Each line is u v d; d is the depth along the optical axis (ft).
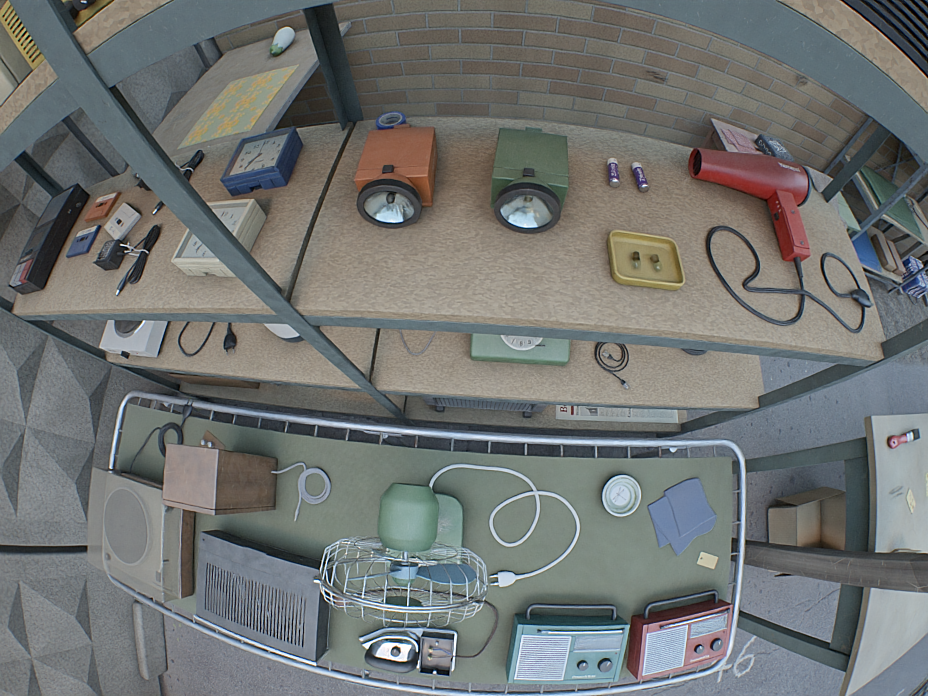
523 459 2.629
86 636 1.839
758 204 1.407
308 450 2.674
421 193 1.299
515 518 2.487
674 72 3.611
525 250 1.297
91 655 1.780
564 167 1.218
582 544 2.403
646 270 1.253
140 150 0.477
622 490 2.497
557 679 1.869
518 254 1.291
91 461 2.635
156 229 1.410
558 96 4.441
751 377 2.312
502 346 2.305
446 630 2.186
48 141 1.526
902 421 1.475
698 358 2.375
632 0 0.275
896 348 1.028
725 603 2.001
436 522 1.668
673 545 2.340
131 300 1.300
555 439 2.671
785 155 3.584
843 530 2.920
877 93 0.221
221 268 1.235
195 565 2.323
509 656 2.051
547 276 1.258
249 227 1.298
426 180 1.233
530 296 1.232
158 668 2.686
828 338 1.158
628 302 1.220
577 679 1.859
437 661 2.072
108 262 1.296
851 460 1.747
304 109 4.755
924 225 3.144
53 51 0.184
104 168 2.265
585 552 2.381
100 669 1.815
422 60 4.019
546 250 1.296
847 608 1.328
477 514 2.504
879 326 1.174
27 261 1.272
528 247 1.301
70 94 0.291
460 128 1.553
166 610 2.152
